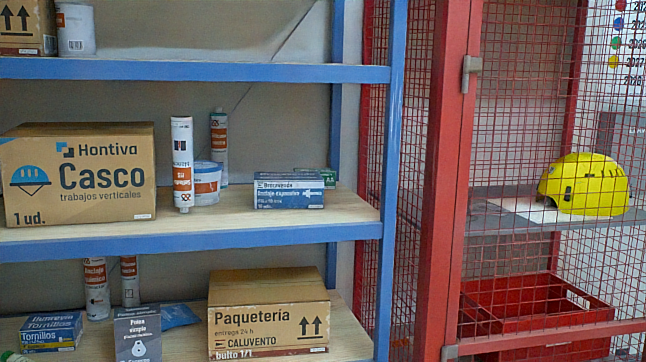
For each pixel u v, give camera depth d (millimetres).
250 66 1132
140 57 1546
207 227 1223
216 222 1261
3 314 1593
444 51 1178
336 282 1854
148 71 1083
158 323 1286
